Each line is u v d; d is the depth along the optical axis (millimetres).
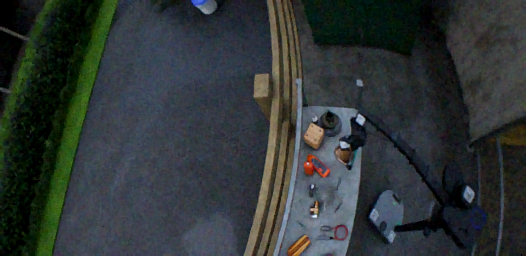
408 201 546
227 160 2146
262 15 1887
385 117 802
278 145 859
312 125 902
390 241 627
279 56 834
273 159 825
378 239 798
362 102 1018
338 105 1239
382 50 666
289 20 1154
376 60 781
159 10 3437
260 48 1928
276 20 838
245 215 1884
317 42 1331
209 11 2504
